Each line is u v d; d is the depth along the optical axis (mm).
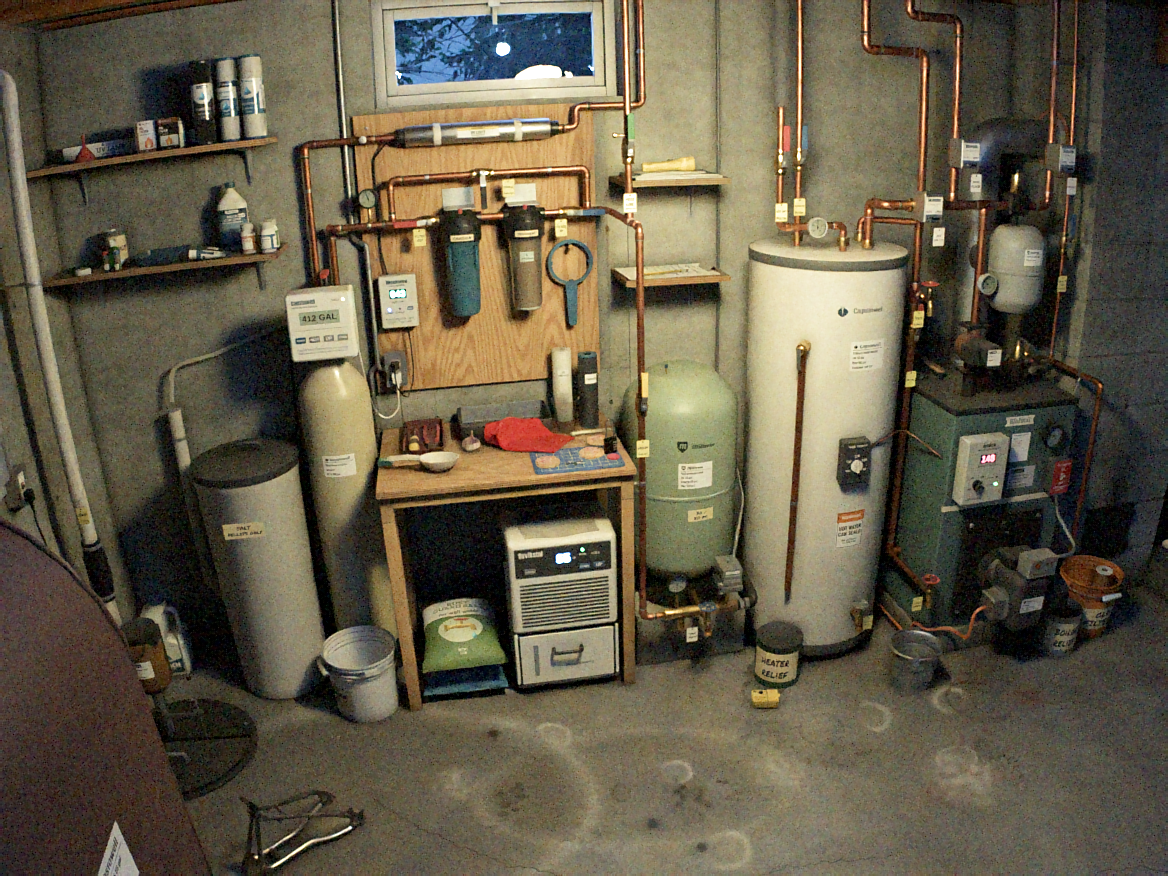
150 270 2436
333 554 2795
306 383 2631
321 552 3112
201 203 2617
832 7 2740
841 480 2662
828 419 2630
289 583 2713
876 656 2972
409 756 2578
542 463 2605
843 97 2859
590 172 2790
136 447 2851
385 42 2677
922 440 2849
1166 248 2708
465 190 2737
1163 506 3297
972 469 2646
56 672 1041
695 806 2353
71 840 927
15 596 1057
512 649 2951
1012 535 2828
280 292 2765
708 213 2926
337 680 2669
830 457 2674
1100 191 2588
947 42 2844
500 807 2372
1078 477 2973
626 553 2713
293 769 2510
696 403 2709
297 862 2157
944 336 3252
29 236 2050
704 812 2329
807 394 2622
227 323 2767
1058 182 2771
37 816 870
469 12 2690
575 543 2680
